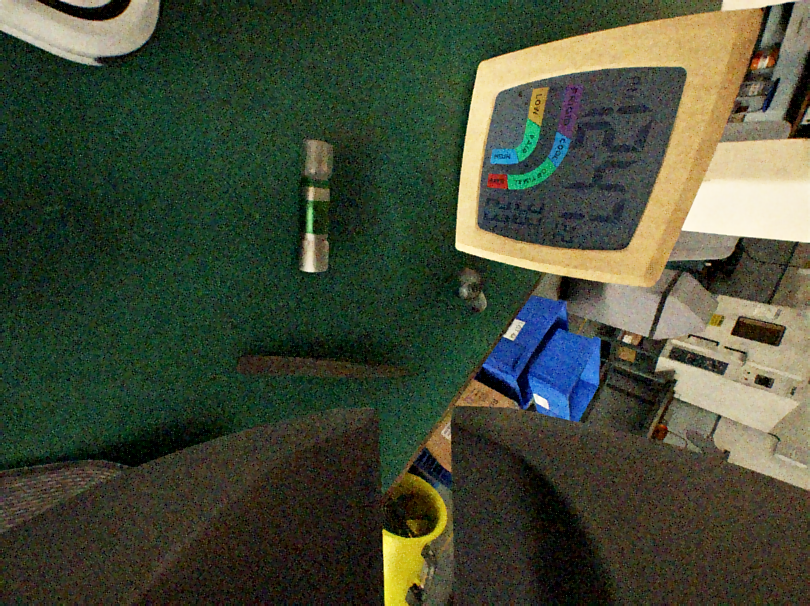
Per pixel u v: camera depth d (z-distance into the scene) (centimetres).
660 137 14.0
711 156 13.4
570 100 15.6
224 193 12.2
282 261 14.6
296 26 12.1
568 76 15.5
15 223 9.2
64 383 10.9
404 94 16.1
